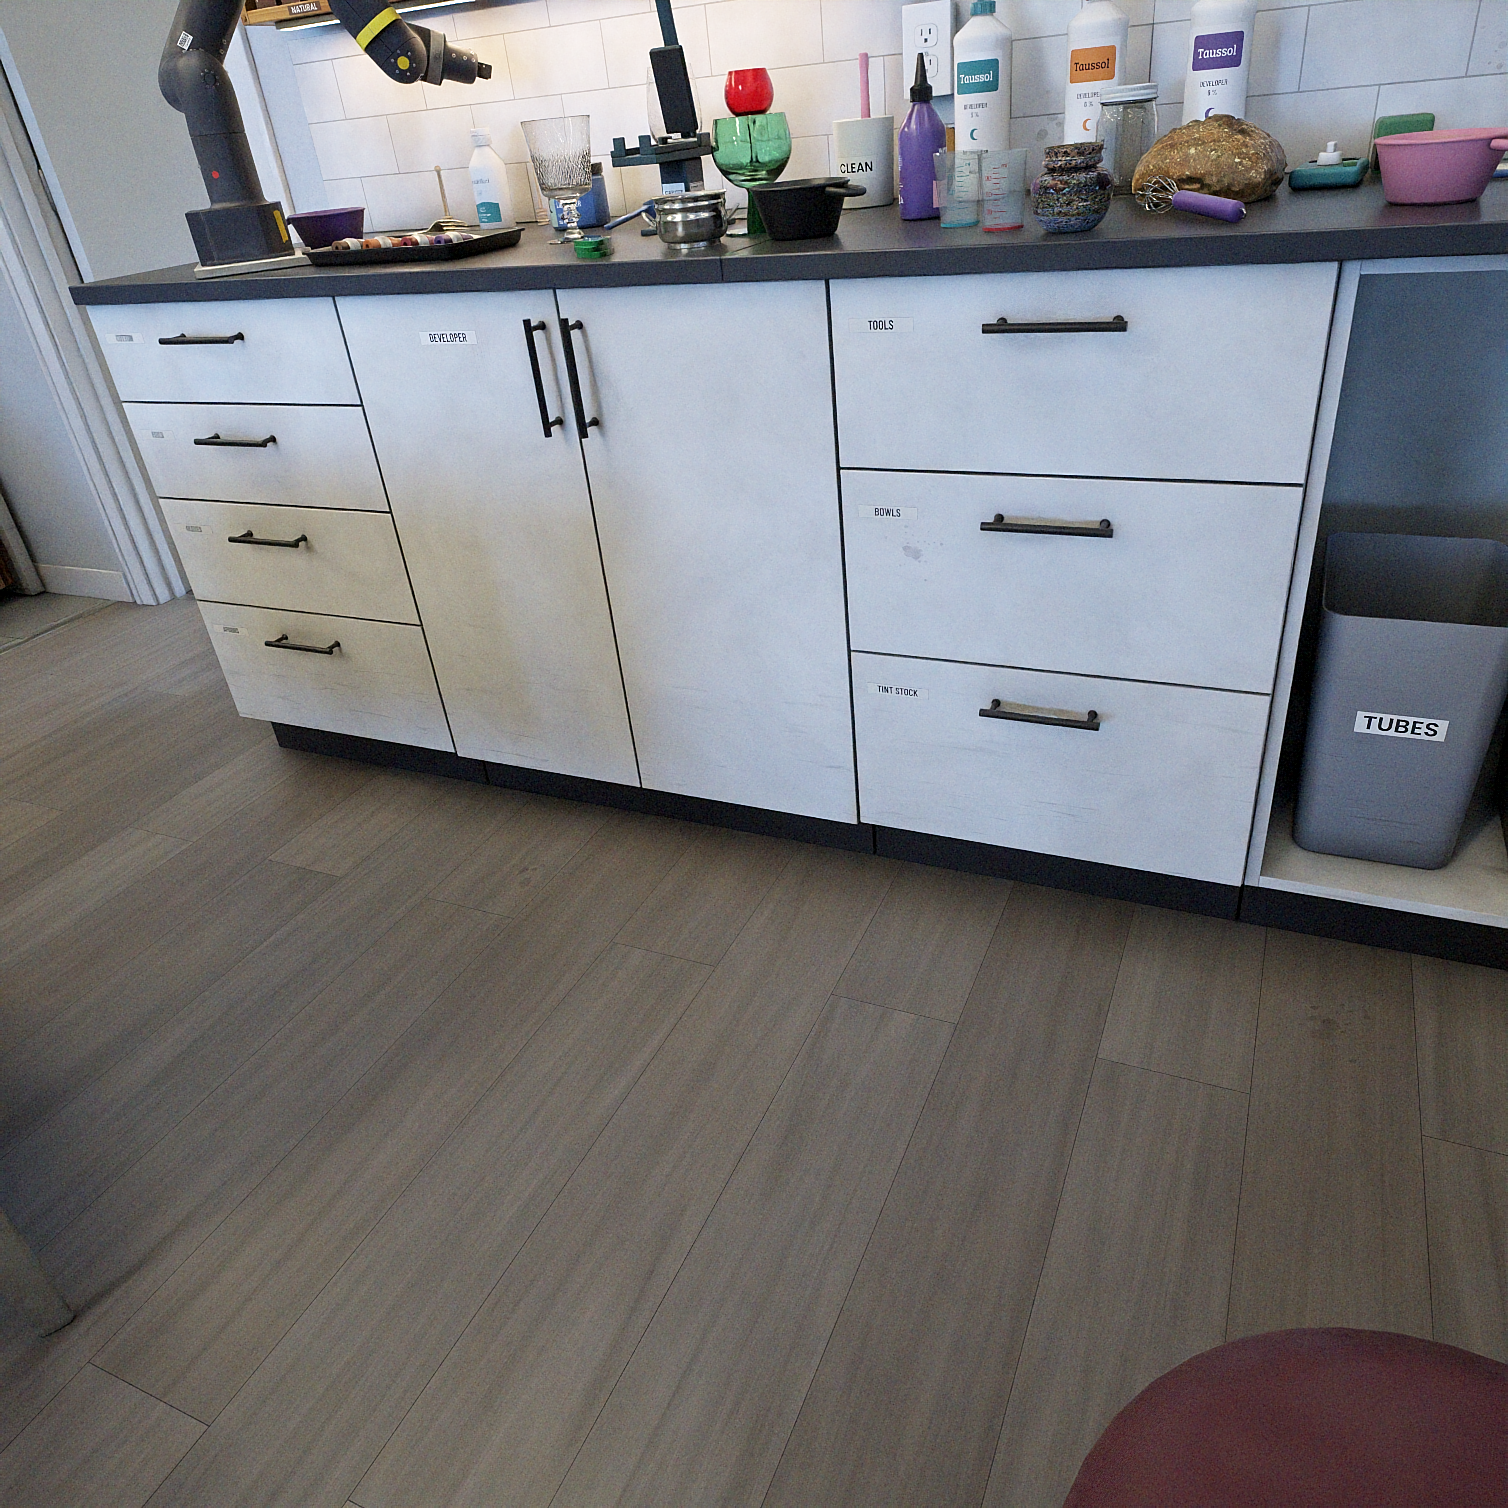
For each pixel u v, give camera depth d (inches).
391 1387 43.87
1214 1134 50.62
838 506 57.52
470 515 67.99
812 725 65.21
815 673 63.29
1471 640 51.11
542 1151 53.28
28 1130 57.50
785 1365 43.19
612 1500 39.54
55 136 106.14
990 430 52.30
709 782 70.84
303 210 90.97
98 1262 50.15
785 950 64.28
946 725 61.41
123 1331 47.05
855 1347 43.55
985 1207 48.43
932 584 57.50
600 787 78.77
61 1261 50.37
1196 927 62.78
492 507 66.97
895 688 61.56
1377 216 44.07
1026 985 60.01
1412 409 65.17
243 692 86.33
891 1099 54.09
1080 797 60.18
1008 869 67.64
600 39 74.19
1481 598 60.30
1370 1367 20.94
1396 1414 20.15
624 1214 49.80
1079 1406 40.86
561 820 78.47
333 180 88.04
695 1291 46.24
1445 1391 20.43
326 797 84.26
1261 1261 45.10
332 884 74.22
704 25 71.10
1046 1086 53.91
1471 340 62.35
